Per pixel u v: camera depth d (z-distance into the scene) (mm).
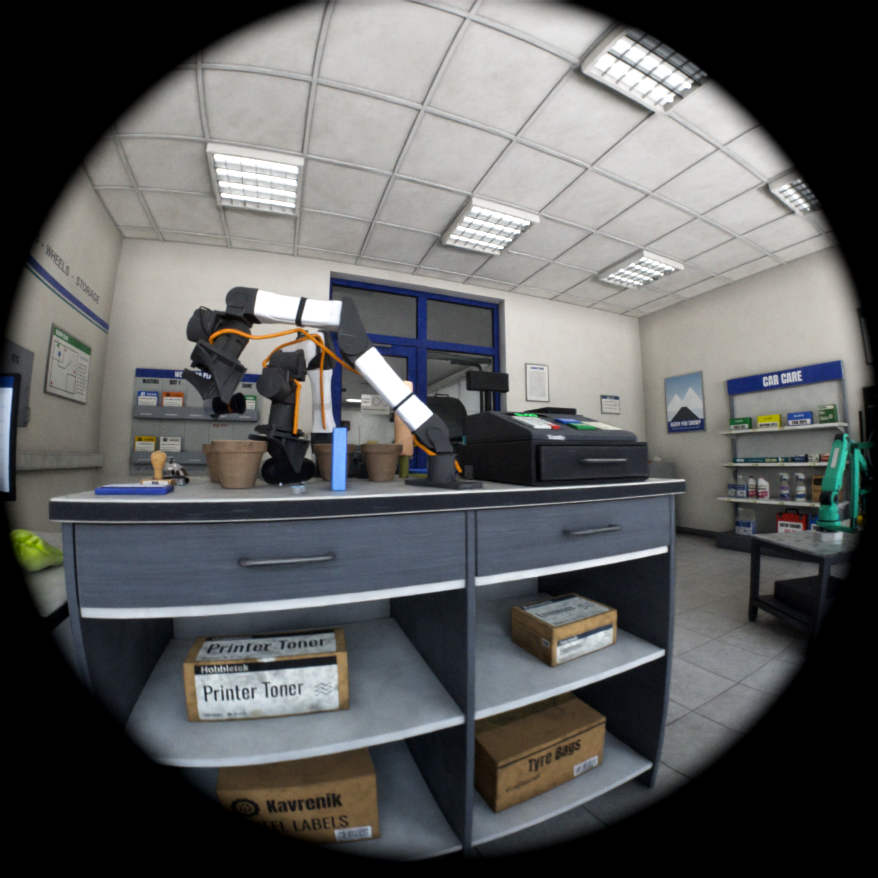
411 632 1048
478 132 2146
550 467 818
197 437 3155
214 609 583
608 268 3814
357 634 1093
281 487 814
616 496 870
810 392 3212
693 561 3267
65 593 533
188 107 1801
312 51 1572
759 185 2334
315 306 808
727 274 3790
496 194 2735
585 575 1246
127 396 2980
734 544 3533
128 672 660
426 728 692
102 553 521
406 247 3490
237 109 1882
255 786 654
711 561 3221
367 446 988
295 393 897
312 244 3399
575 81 1750
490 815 790
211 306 3285
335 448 742
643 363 5169
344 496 648
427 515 720
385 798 851
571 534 807
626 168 2386
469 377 1137
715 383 4194
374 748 1047
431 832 737
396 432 1159
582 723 934
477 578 758
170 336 3142
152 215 2769
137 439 2942
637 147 2184
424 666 918
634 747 983
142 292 3073
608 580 1152
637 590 1047
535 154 2315
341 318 795
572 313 4804
